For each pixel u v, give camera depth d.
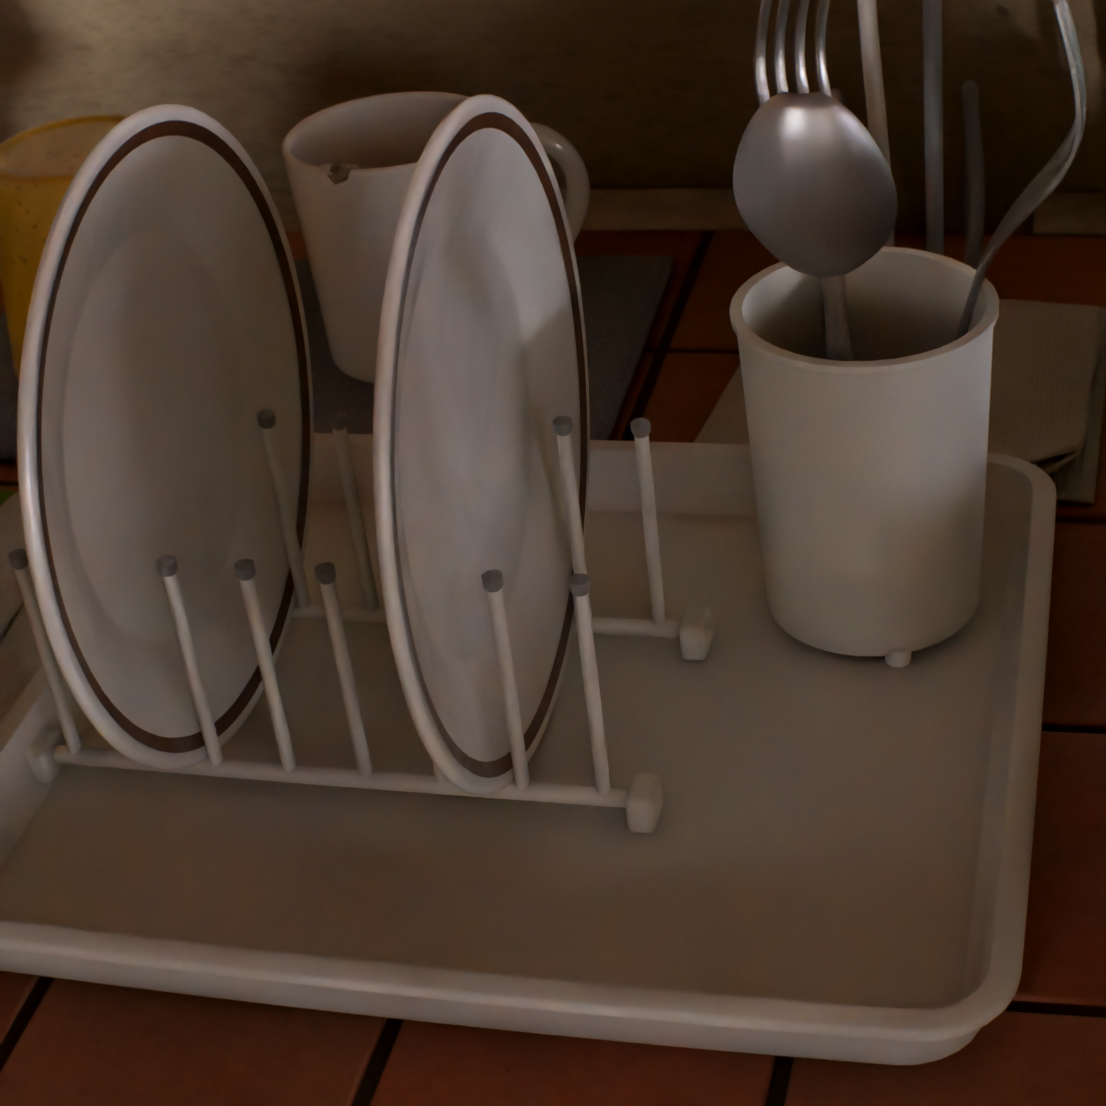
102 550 0.556
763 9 0.597
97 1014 0.537
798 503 0.596
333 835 0.582
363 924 0.550
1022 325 0.766
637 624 0.635
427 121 0.812
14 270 0.800
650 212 0.924
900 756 0.583
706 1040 0.497
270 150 0.988
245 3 0.947
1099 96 0.873
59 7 0.971
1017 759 0.545
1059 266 0.838
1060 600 0.644
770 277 0.612
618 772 0.592
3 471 0.791
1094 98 0.874
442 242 0.538
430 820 0.583
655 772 0.590
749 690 0.617
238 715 0.622
